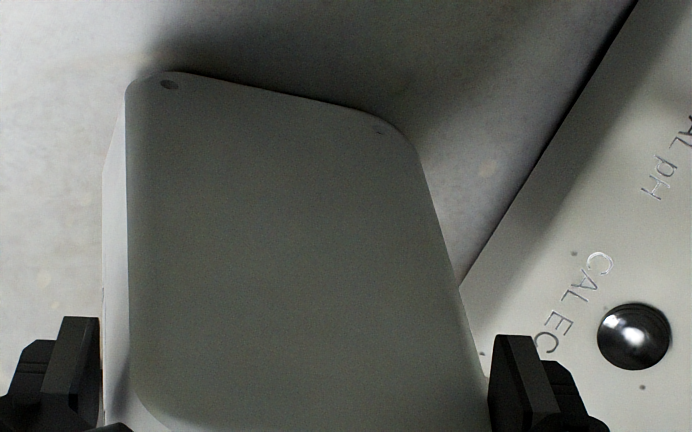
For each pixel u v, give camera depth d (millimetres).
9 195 385
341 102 381
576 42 378
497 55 378
